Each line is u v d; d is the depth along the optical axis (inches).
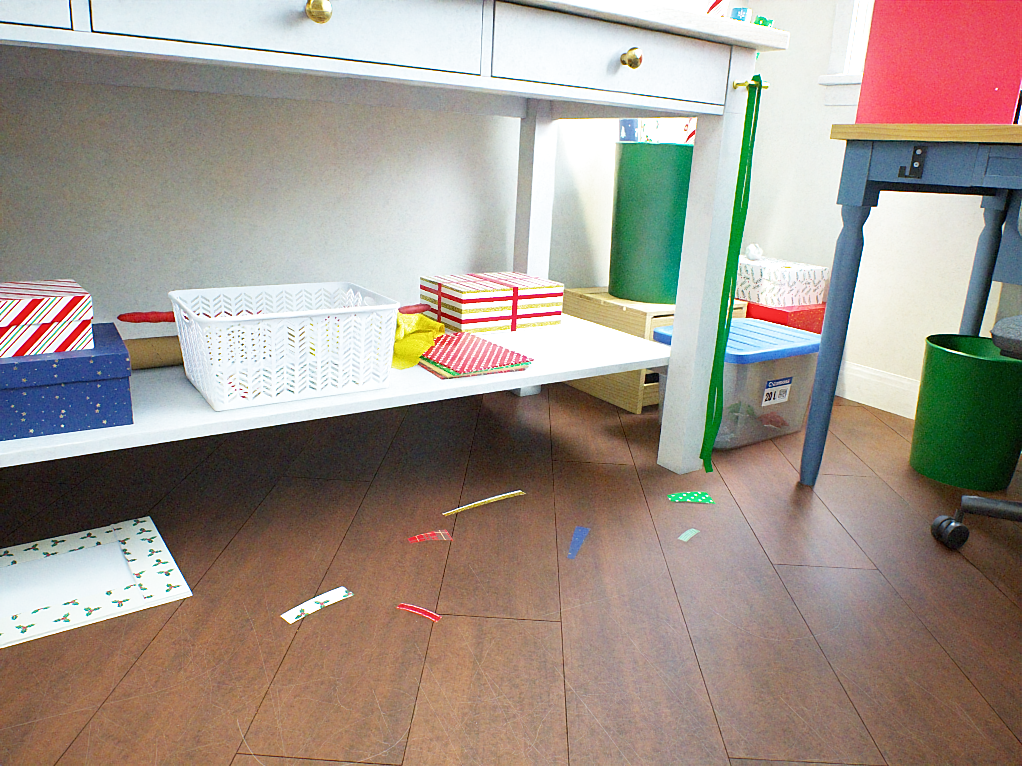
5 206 56.36
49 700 34.68
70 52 53.12
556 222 86.04
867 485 64.06
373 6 39.25
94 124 58.19
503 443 69.30
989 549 53.84
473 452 66.84
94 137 58.43
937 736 35.35
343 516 53.97
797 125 90.13
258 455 63.73
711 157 57.28
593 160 86.61
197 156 63.02
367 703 35.79
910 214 80.28
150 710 34.49
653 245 78.80
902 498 61.82
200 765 31.58
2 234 56.73
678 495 60.08
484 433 71.54
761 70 93.25
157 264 63.56
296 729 33.91
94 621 40.52
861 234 57.21
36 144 56.40
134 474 58.81
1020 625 44.64
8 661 37.08
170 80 57.21
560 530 53.61
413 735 33.96
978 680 39.50
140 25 33.62
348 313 47.43
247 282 68.25
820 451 62.41
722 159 56.88
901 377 83.19
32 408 39.35
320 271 71.87
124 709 34.45
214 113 62.85
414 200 75.36
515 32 44.31
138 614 41.48
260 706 35.18
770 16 91.18
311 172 68.80
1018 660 41.31
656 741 34.33
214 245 65.76
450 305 67.52
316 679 37.22
